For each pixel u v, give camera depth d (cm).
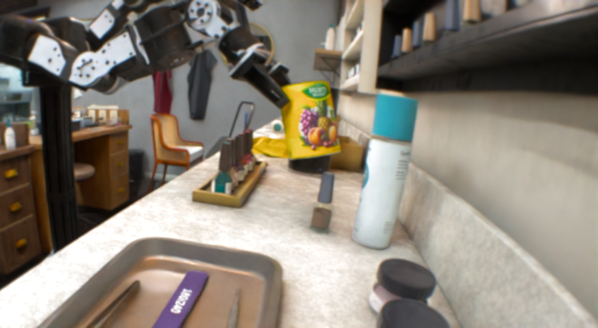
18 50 53.4
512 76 20.7
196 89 331.7
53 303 25.3
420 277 23.7
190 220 43.8
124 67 48.4
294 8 286.2
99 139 259.9
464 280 24.5
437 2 37.3
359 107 116.5
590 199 12.0
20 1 370.2
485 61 23.3
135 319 24.2
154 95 362.4
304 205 52.2
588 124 12.0
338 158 79.7
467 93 31.3
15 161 168.0
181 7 47.4
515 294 16.6
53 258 32.2
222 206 49.6
